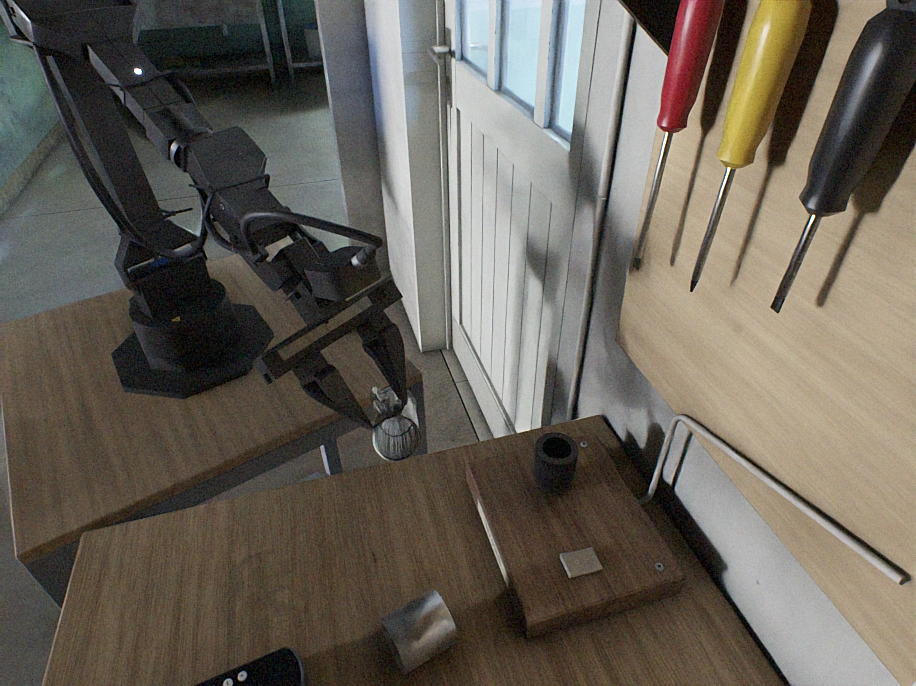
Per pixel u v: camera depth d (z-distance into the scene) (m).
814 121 0.329
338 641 0.494
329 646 0.491
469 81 1.346
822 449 0.366
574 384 0.756
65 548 0.598
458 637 0.495
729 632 0.495
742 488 0.449
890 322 0.307
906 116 0.280
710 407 0.470
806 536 0.393
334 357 0.807
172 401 0.741
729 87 0.387
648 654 0.482
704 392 0.474
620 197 0.579
